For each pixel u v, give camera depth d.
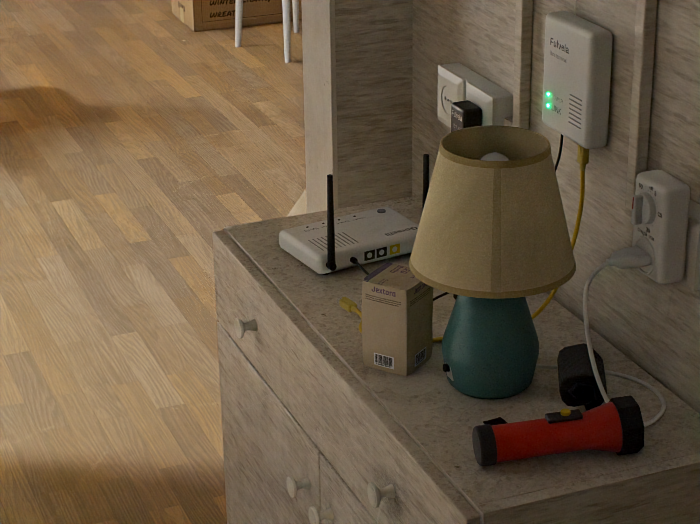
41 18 6.671
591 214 2.098
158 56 6.127
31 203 4.728
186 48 6.223
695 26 1.807
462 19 2.364
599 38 1.963
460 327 1.920
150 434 3.459
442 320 2.143
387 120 2.580
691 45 1.821
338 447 2.057
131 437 3.448
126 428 3.485
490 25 2.282
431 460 1.819
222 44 6.267
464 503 1.732
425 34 2.495
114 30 6.481
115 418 3.526
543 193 1.830
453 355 1.929
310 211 2.704
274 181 4.867
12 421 3.521
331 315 2.163
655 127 1.919
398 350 1.985
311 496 2.198
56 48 6.250
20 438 3.452
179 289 4.150
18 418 3.533
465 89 2.321
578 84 2.006
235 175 4.920
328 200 2.222
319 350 2.074
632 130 1.934
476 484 1.761
